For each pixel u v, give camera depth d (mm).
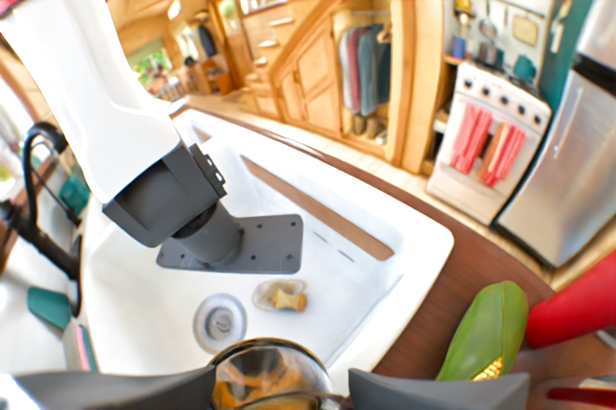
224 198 469
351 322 322
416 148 1317
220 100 3446
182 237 164
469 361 90
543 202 614
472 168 962
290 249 208
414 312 154
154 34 3264
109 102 58
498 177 776
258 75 1950
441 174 1163
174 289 414
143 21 2649
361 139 1771
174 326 358
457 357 102
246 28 2167
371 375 65
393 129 1353
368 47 1080
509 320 88
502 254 170
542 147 527
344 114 1658
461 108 794
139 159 87
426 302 164
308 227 399
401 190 246
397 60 954
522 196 722
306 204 337
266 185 423
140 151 86
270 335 335
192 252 184
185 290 410
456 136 922
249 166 422
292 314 354
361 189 243
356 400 66
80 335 136
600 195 246
